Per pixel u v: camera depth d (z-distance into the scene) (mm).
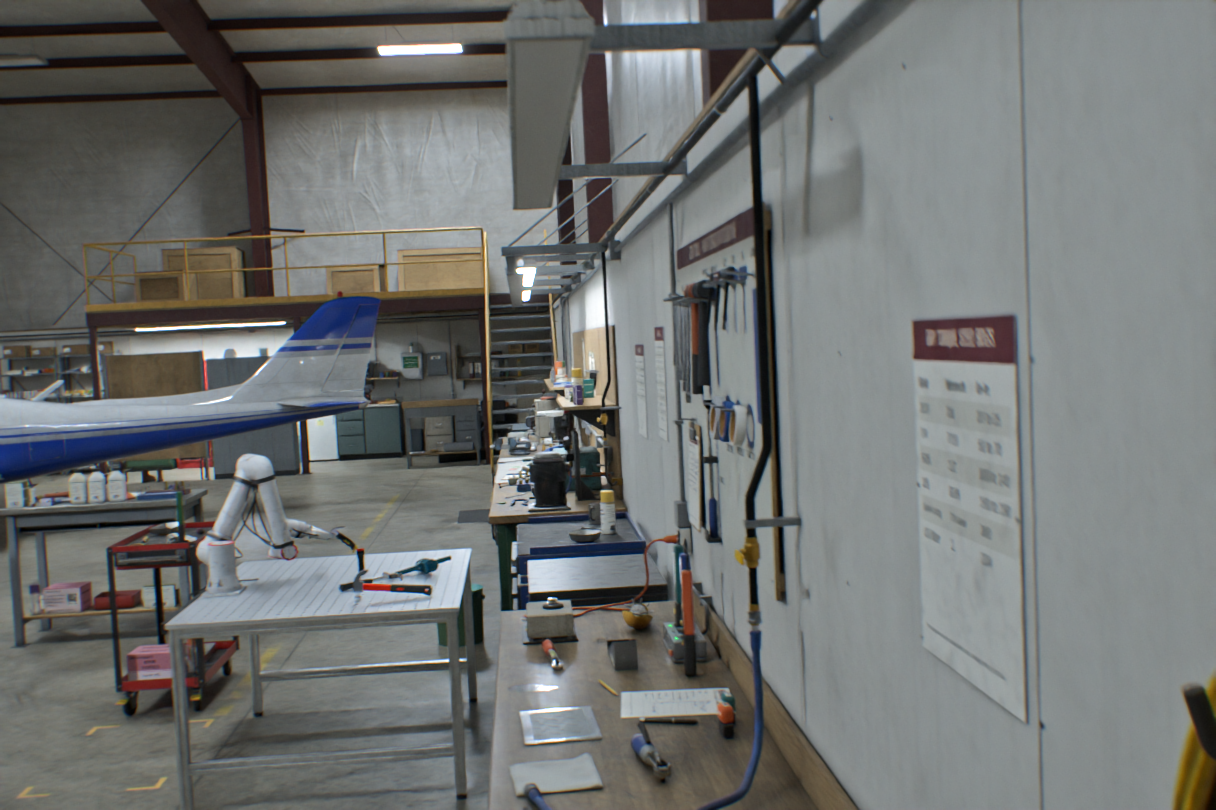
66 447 13776
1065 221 1250
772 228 2660
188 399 14554
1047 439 1320
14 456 13545
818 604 2416
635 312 5859
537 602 4058
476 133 22392
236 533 13081
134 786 5449
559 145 2902
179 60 20037
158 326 20106
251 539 12603
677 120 6103
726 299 2894
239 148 22128
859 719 2151
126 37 19052
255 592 5570
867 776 2118
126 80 21141
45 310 22042
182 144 22059
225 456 18969
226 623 4988
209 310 18880
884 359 1894
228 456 18972
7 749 6063
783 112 2499
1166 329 1066
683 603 3374
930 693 1756
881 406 1923
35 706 6805
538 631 3872
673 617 4118
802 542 2529
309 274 22317
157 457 18912
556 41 1893
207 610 5224
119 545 6640
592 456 7663
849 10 1987
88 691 7063
